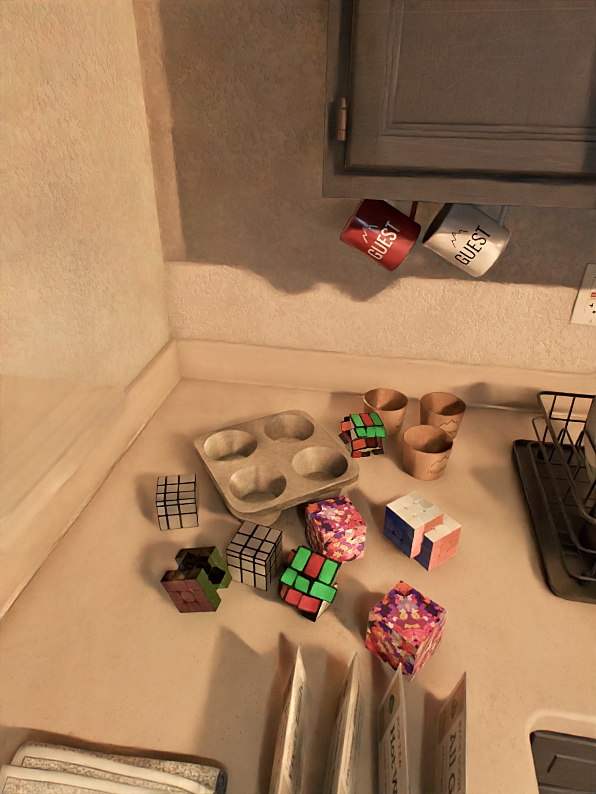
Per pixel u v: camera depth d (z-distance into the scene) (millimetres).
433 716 577
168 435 1014
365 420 948
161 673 616
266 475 852
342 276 1043
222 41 880
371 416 960
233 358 1162
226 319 1135
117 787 487
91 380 869
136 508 846
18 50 634
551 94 574
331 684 606
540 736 637
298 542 788
